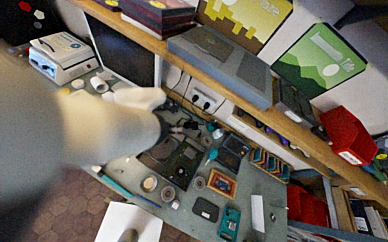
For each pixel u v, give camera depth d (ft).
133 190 1.513
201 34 1.032
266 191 2.224
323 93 1.318
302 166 2.456
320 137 1.017
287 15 0.997
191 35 0.941
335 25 0.883
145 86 1.998
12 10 1.568
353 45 0.923
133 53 1.530
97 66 2.287
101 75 2.266
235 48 1.201
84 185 3.229
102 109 0.289
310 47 1.081
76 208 2.884
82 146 0.259
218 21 1.277
